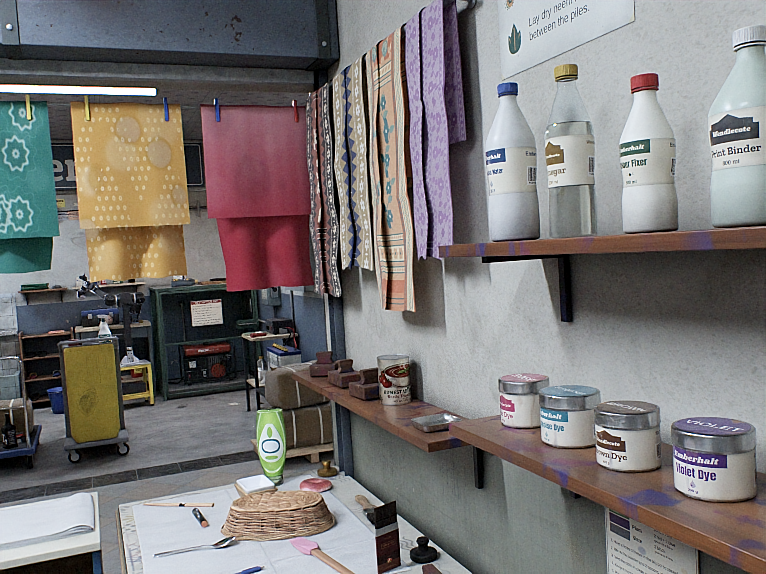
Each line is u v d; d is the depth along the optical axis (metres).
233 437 6.154
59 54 1.905
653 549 1.055
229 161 2.174
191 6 1.955
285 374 5.287
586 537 1.208
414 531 1.815
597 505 1.174
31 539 1.789
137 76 2.034
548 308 1.257
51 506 2.007
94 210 2.037
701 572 0.978
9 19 1.786
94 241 2.096
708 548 0.704
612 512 1.134
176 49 1.943
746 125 0.700
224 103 4.255
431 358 1.709
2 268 1.991
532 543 1.364
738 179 0.710
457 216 1.536
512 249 0.985
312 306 6.356
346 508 2.003
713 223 0.746
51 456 5.904
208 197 2.160
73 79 2.052
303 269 2.326
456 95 1.426
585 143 0.979
